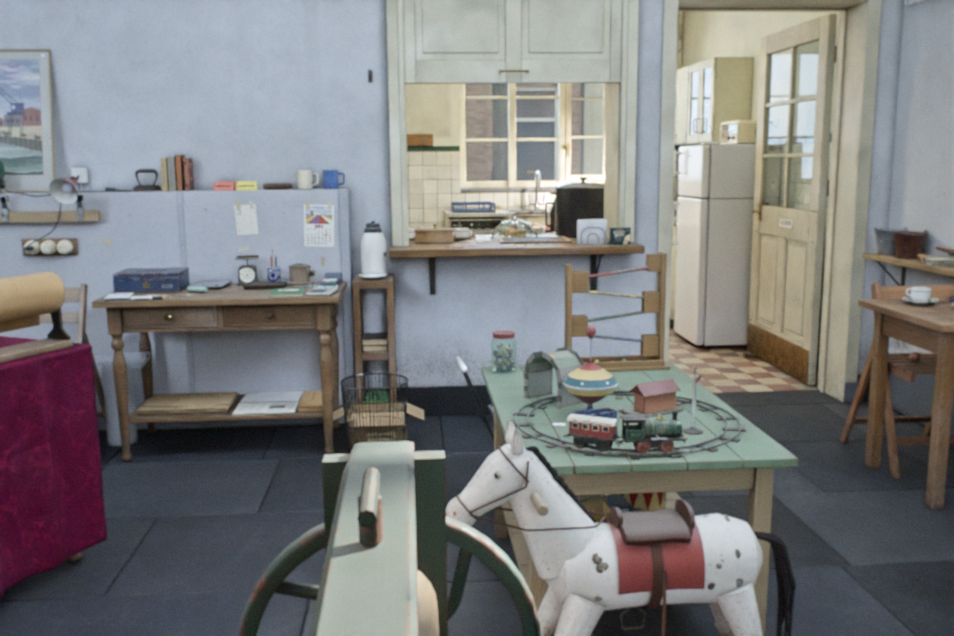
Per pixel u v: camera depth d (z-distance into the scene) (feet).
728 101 22.298
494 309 15.867
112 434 15.041
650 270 10.385
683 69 24.565
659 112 15.481
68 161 14.917
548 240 16.009
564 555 6.309
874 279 16.277
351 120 15.132
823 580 9.656
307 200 14.921
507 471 6.182
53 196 14.082
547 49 15.052
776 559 6.731
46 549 9.540
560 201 17.218
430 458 2.962
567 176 28.679
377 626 1.633
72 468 9.875
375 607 1.703
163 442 14.684
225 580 9.797
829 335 17.077
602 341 16.109
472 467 13.334
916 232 15.035
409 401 16.003
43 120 14.615
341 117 15.112
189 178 14.795
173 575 9.928
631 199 15.541
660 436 7.400
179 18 14.658
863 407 16.316
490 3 14.859
